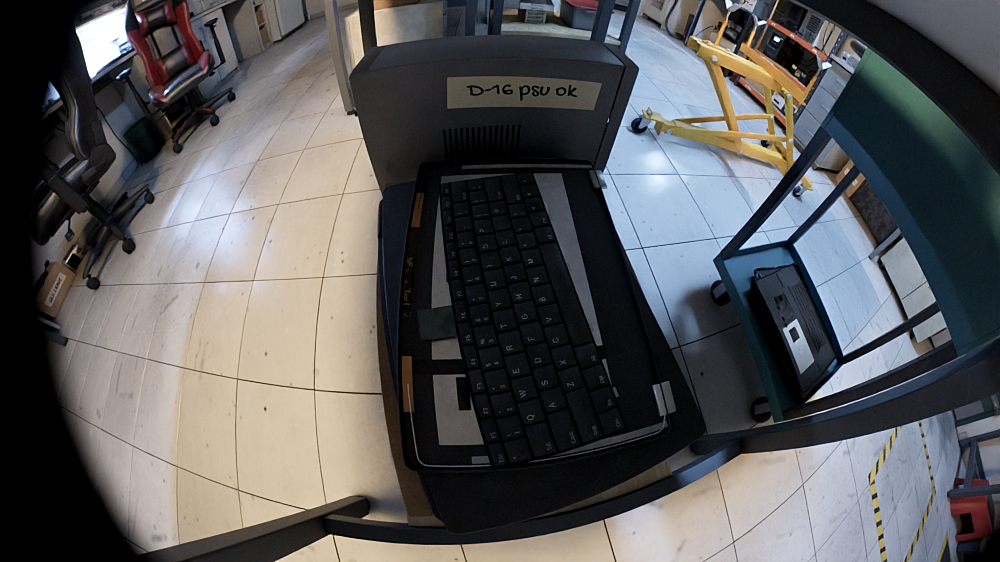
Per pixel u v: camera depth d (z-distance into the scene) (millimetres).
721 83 954
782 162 1265
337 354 514
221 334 404
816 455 485
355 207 756
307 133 919
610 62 347
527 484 171
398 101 310
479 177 345
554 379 220
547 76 343
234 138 836
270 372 421
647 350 254
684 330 711
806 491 414
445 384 208
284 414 379
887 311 894
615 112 414
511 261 277
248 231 608
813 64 1690
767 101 1127
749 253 751
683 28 2928
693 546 358
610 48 389
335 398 453
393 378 206
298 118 975
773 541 331
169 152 668
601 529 394
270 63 1410
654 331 268
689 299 770
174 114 738
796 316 598
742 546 339
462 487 160
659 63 1930
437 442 177
